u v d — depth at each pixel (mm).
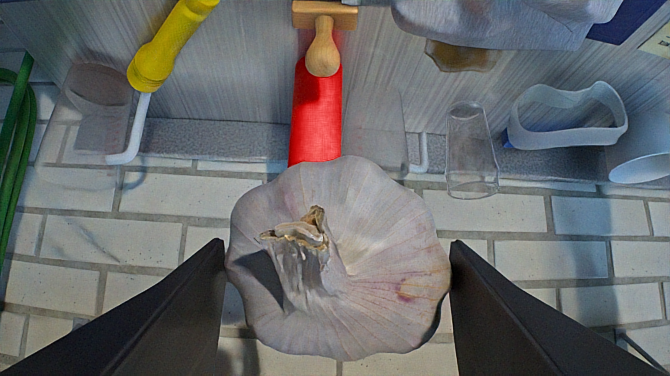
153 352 66
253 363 504
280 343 92
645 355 485
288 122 595
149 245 544
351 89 508
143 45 405
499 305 75
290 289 75
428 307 94
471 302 89
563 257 592
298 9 353
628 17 345
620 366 53
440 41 410
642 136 500
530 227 605
